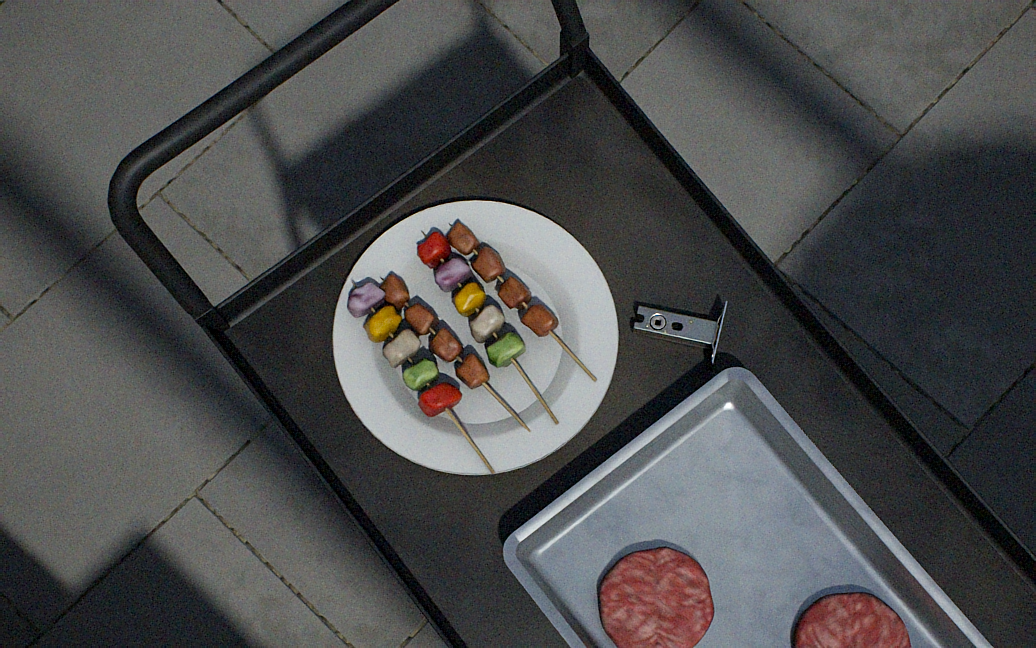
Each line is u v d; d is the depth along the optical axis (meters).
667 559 1.032
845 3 2.001
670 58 1.985
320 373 1.086
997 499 1.839
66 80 1.976
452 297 1.096
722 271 1.104
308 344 1.091
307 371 1.086
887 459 1.069
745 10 2.000
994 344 1.887
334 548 1.825
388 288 1.070
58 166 1.947
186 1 2.003
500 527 1.057
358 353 1.071
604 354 1.069
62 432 1.862
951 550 1.053
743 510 1.057
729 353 1.089
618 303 1.098
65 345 1.889
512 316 1.092
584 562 1.048
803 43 1.988
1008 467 1.849
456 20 1.998
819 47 1.986
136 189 0.950
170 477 1.848
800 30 1.992
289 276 1.099
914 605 1.035
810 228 1.930
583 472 1.067
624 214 1.115
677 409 1.037
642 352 1.089
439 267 1.071
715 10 2.000
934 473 1.064
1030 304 1.900
